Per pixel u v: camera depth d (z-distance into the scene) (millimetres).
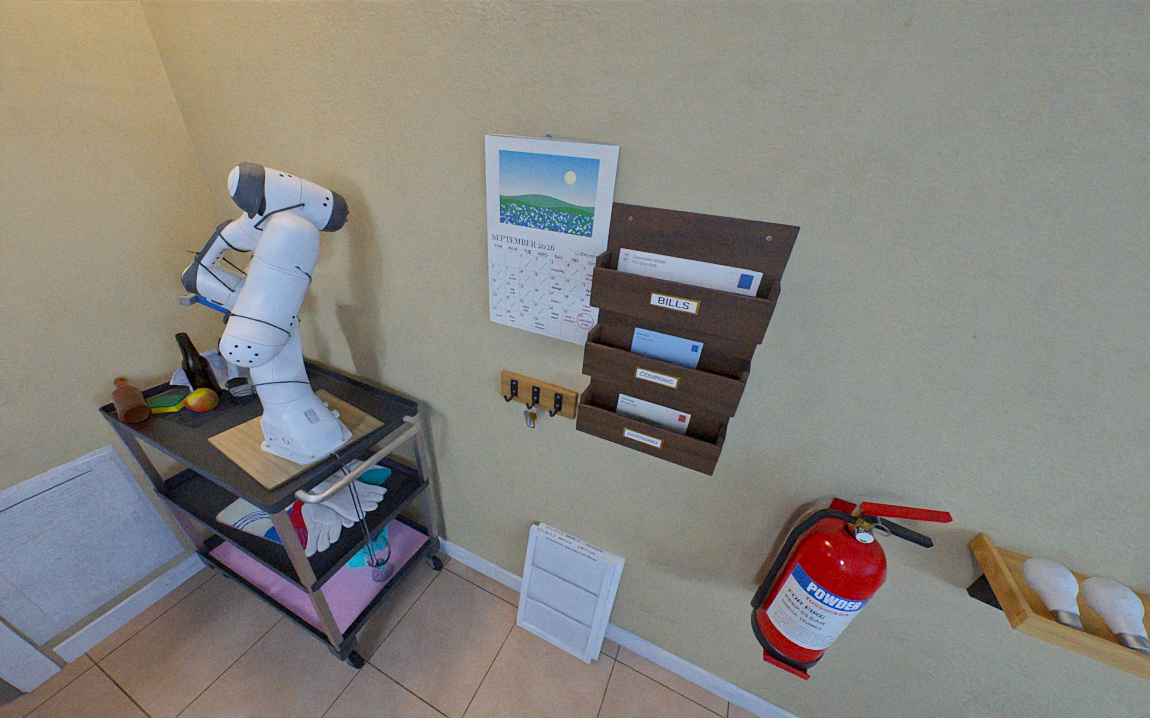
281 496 911
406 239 1001
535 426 1111
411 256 1020
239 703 1200
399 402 1249
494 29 699
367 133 908
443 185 885
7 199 921
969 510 728
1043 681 818
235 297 1041
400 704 1226
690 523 1031
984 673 867
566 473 1145
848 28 521
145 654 1291
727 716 1257
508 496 1317
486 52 722
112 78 1012
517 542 1421
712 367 799
